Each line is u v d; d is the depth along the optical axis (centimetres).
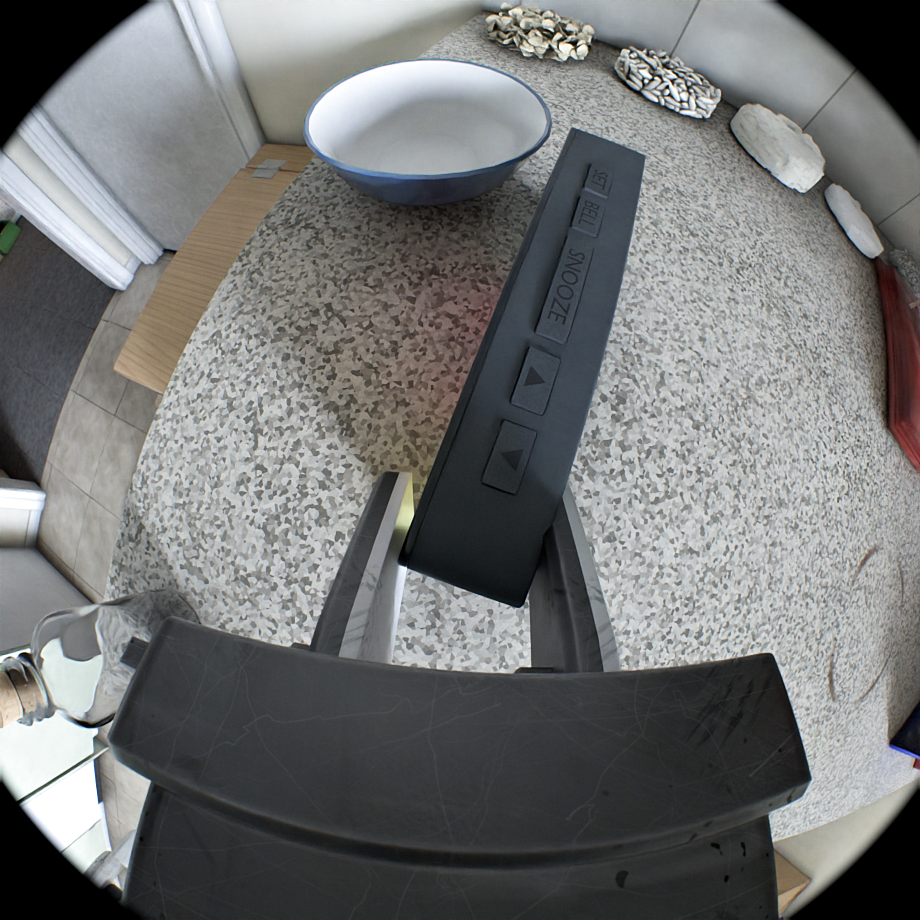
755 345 16.9
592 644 5.8
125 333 103.8
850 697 14.8
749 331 17.0
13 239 103.1
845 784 13.8
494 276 16.1
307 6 20.9
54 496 94.3
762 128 16.9
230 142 52.7
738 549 15.4
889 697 14.9
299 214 16.0
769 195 19.2
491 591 8.4
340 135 14.1
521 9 17.3
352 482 14.7
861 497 16.4
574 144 10.4
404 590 14.3
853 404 17.2
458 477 8.7
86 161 53.8
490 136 15.6
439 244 16.2
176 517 13.9
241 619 13.6
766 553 15.5
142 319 41.4
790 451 16.3
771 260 18.0
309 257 15.7
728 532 15.4
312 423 14.8
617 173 10.3
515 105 13.9
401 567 9.5
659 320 16.5
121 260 97.7
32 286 102.8
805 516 15.9
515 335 9.2
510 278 9.4
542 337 9.2
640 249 17.0
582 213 9.8
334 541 14.3
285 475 14.5
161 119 43.8
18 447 94.4
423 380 15.3
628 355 16.1
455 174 11.7
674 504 15.4
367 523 8.3
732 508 15.6
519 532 8.6
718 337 16.7
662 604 14.8
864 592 15.7
